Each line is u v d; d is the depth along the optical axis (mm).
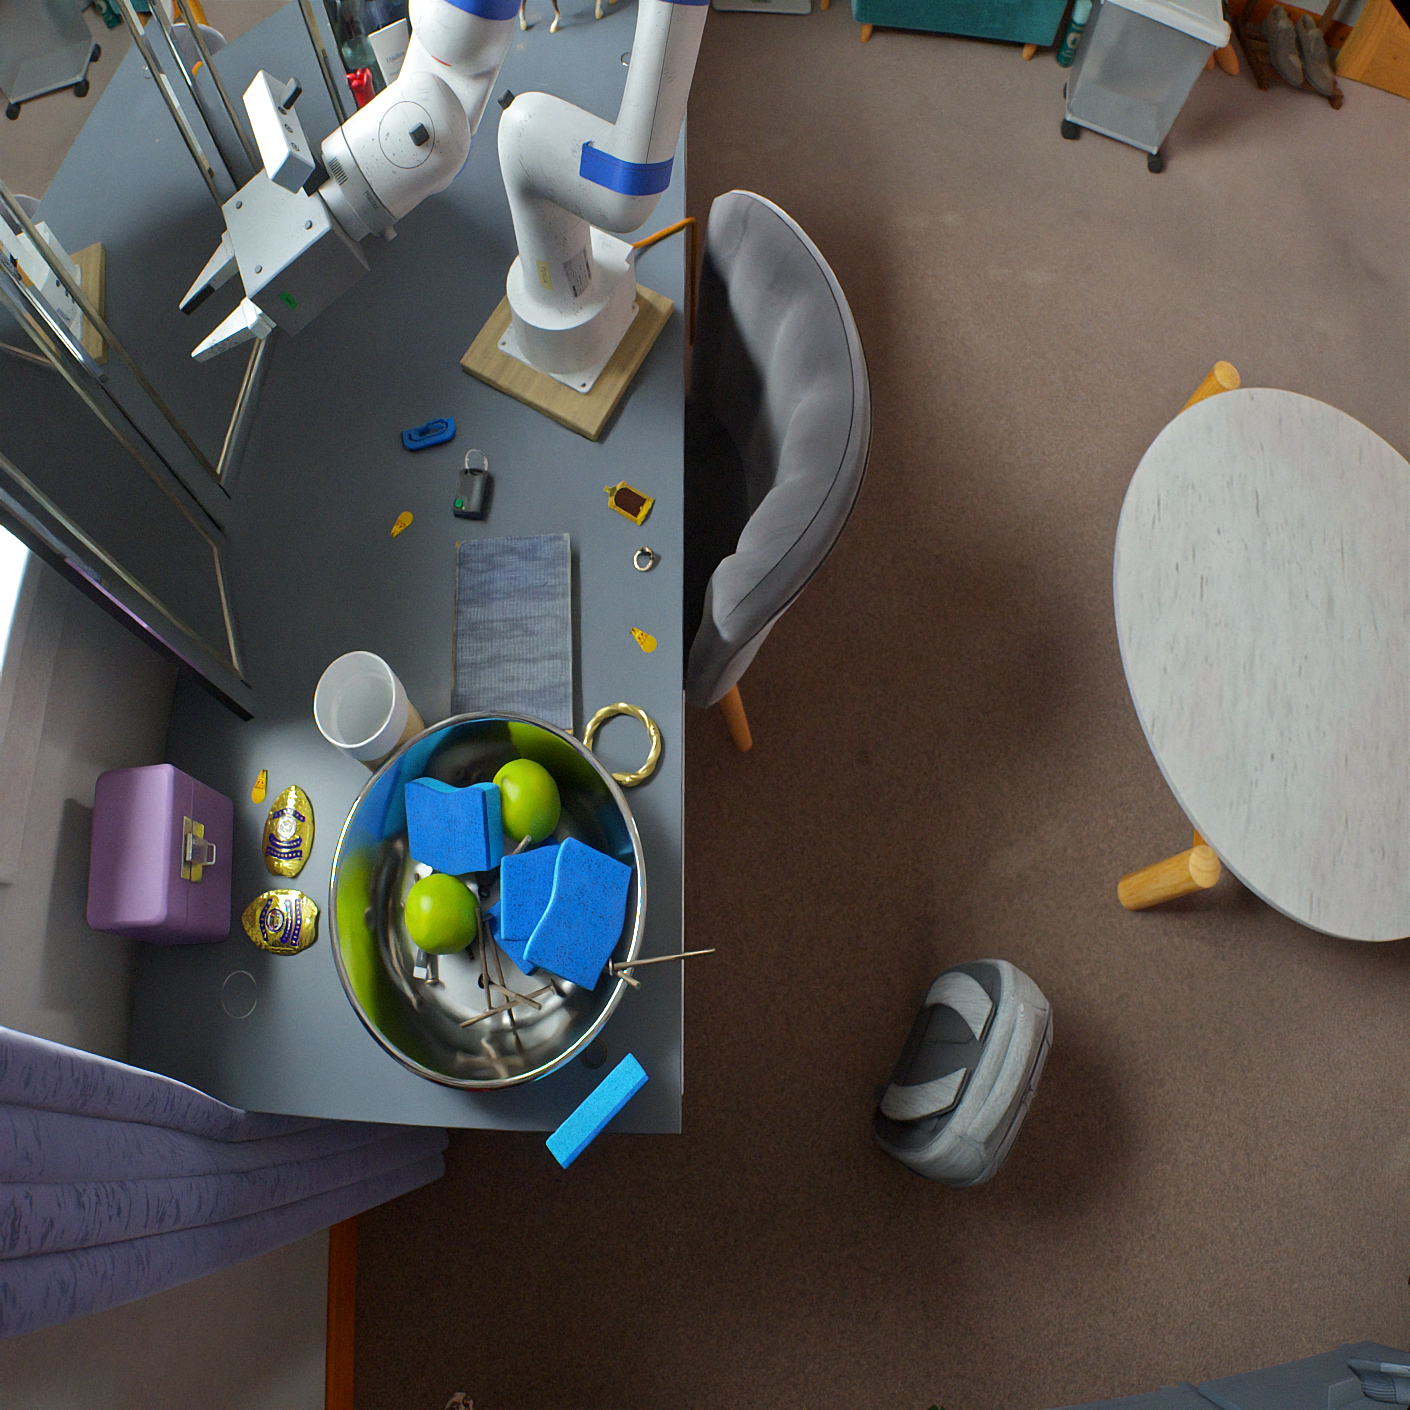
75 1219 487
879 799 1612
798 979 1520
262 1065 777
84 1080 522
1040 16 2042
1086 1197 1416
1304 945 1539
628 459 959
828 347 1009
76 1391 661
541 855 759
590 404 962
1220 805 1340
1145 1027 1498
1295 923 1551
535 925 745
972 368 1885
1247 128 2177
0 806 620
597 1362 1339
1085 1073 1477
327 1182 912
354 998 726
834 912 1554
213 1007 790
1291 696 1396
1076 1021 1502
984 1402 1321
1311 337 1959
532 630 886
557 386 968
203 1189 653
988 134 2104
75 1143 506
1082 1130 1449
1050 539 1769
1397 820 1336
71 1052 517
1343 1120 1444
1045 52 2218
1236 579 1456
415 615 905
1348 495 1517
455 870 772
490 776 844
